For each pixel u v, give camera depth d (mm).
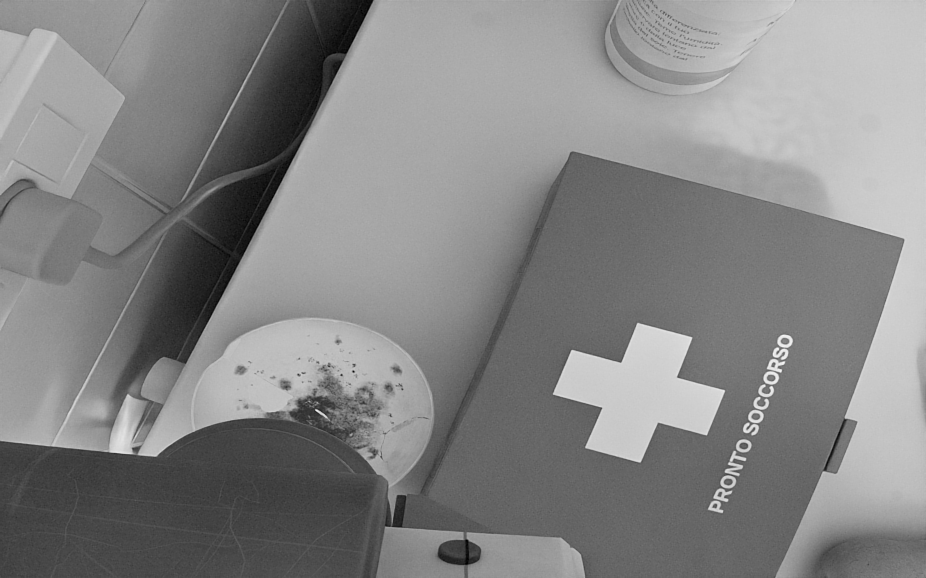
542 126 583
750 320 463
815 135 544
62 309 556
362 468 221
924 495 491
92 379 663
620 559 455
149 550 125
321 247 599
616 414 469
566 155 576
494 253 575
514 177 581
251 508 129
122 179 555
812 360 452
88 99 363
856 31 549
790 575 501
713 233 475
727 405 458
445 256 581
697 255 475
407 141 599
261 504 130
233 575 121
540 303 489
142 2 467
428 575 141
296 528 125
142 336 723
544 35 592
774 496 444
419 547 150
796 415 449
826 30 553
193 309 821
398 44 612
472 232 581
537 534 467
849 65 546
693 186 482
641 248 482
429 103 600
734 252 471
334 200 602
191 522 128
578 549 461
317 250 599
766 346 459
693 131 562
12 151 329
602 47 583
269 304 599
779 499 443
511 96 590
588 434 471
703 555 446
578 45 587
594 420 472
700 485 454
